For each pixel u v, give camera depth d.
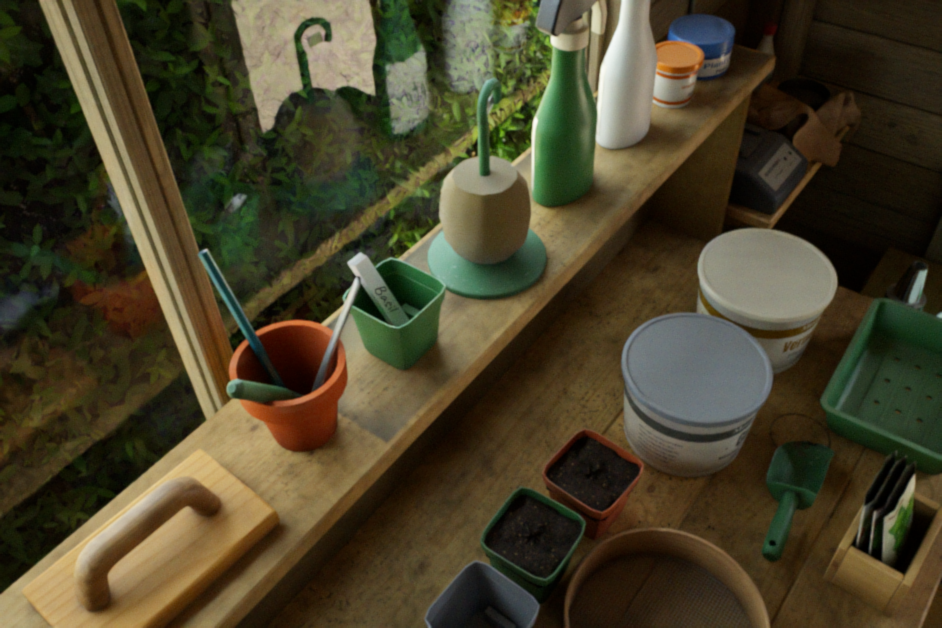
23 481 1.322
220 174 1.388
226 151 1.375
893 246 1.773
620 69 0.936
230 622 0.627
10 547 1.356
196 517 0.658
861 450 1.085
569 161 0.897
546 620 0.944
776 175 1.324
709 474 1.066
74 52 0.562
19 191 1.133
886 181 1.700
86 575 0.590
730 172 1.268
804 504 1.013
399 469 1.053
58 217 1.196
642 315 1.264
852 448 1.088
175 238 0.666
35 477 1.337
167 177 0.636
